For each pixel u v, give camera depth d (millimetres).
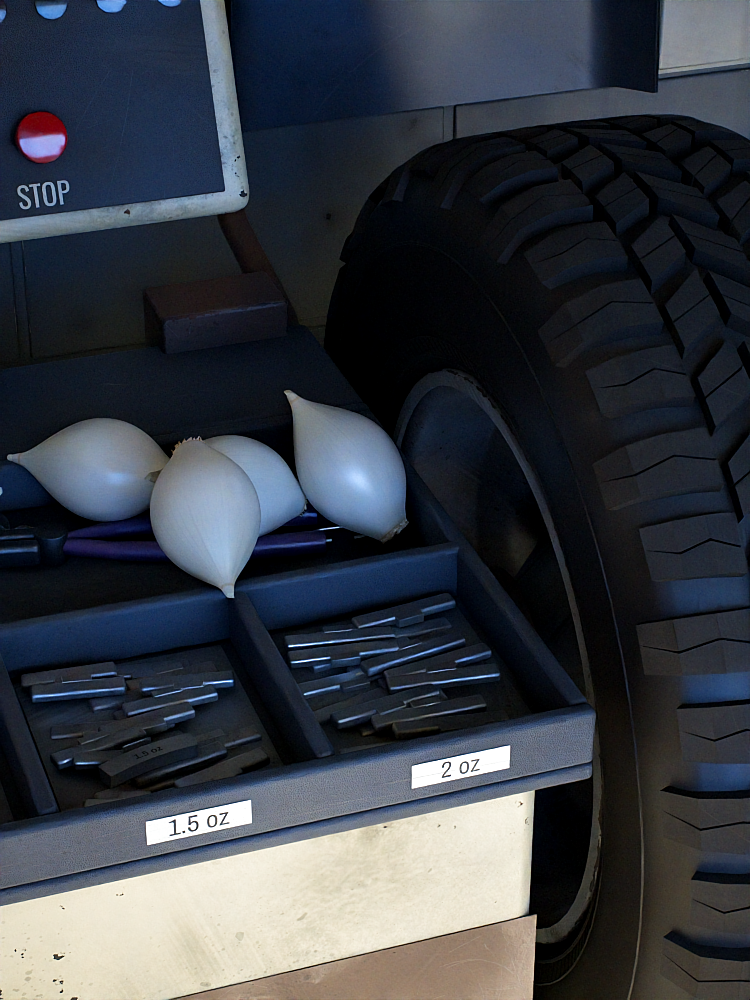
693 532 1304
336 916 1373
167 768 1314
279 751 1352
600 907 1459
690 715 1302
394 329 1663
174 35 1518
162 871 1311
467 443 1750
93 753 1325
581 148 1536
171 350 1722
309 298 2100
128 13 1507
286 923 1362
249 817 1274
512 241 1429
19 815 1299
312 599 1460
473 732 1305
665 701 1319
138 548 1523
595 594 1374
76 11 1496
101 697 1388
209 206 1543
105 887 1303
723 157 1496
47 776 1327
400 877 1375
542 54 2014
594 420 1351
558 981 1566
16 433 1613
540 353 1397
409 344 1650
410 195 1597
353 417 1532
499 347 1460
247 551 1439
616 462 1328
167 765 1316
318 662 1415
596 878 1480
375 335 1707
